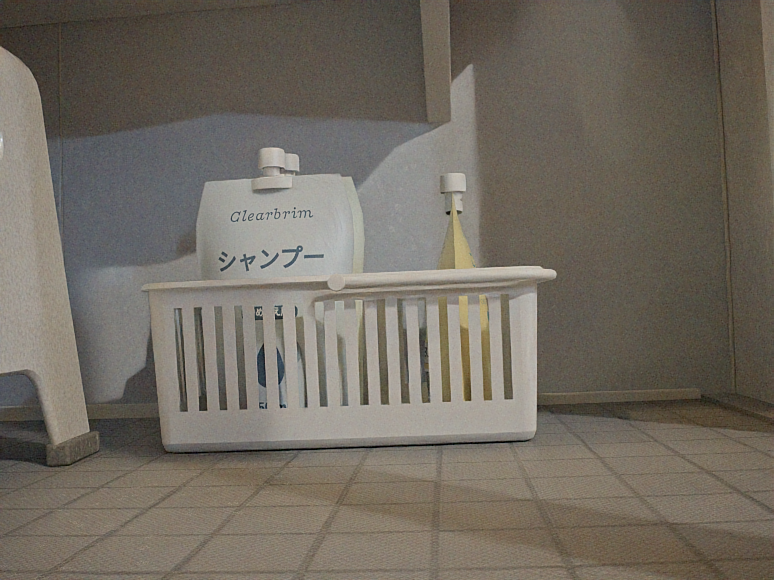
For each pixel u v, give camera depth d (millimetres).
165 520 354
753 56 633
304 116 746
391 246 737
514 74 731
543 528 316
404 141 738
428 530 321
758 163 635
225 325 525
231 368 526
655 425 565
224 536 324
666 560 268
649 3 722
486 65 733
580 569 264
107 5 726
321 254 558
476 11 735
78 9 731
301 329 545
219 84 753
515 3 732
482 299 574
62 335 527
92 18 756
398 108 739
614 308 719
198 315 653
